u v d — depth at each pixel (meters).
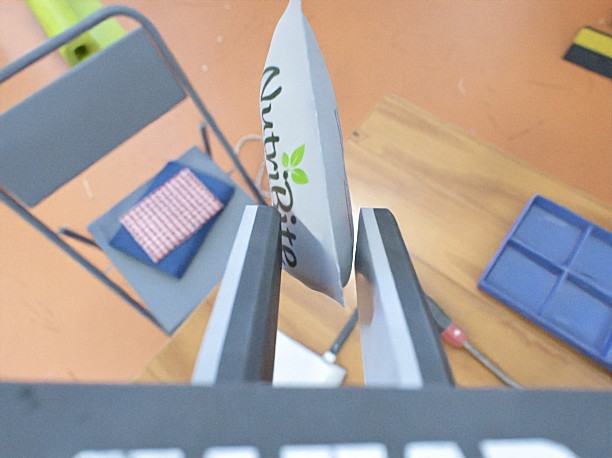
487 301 0.504
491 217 0.553
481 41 1.732
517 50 1.697
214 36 1.850
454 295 0.510
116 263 0.894
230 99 1.681
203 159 0.999
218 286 0.535
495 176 0.579
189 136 1.611
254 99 1.672
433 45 1.739
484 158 0.593
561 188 0.565
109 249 0.910
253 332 0.064
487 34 1.747
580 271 0.510
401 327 0.065
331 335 0.499
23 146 0.721
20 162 0.727
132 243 0.891
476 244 0.537
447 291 0.513
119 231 0.906
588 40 1.641
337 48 1.768
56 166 0.763
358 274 0.103
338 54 1.752
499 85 1.622
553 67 1.645
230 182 0.966
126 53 0.763
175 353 0.501
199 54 1.806
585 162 1.447
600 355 0.449
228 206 0.938
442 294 0.512
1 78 0.669
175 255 0.873
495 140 1.511
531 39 1.719
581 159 1.454
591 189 1.400
